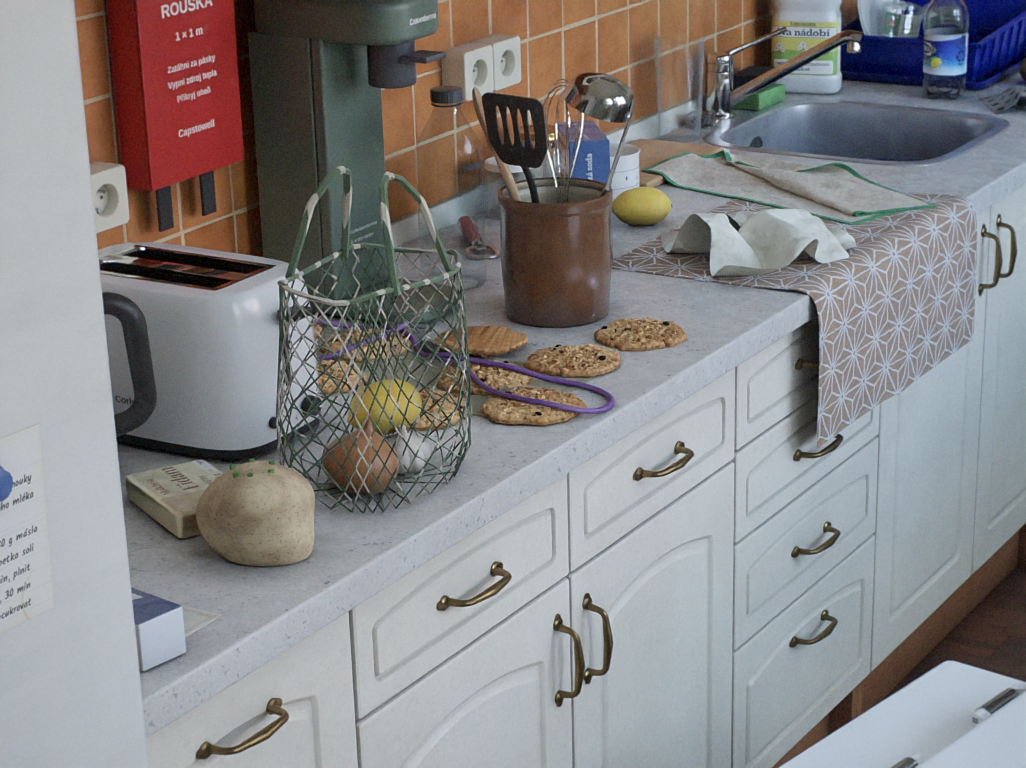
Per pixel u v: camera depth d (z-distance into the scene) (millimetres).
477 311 2885
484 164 3360
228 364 2367
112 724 1737
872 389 3114
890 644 3457
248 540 2129
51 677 1668
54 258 1593
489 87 3263
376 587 2172
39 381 1602
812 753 2480
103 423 1668
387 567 2183
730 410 2825
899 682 3690
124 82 2633
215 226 2853
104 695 1723
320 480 2357
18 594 1621
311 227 2844
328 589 2105
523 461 2394
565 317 2806
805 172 3499
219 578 2131
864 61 4126
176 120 2680
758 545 2970
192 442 2410
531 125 3363
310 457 2419
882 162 3549
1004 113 3855
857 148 3957
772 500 2983
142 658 1943
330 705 2178
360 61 2818
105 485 1682
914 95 4002
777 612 3063
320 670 2153
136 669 1752
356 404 2352
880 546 3347
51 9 1547
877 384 3125
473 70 3253
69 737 1697
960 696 2596
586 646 2607
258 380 2388
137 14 2591
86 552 1677
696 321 2826
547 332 2799
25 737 1655
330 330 2820
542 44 3439
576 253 2776
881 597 3388
